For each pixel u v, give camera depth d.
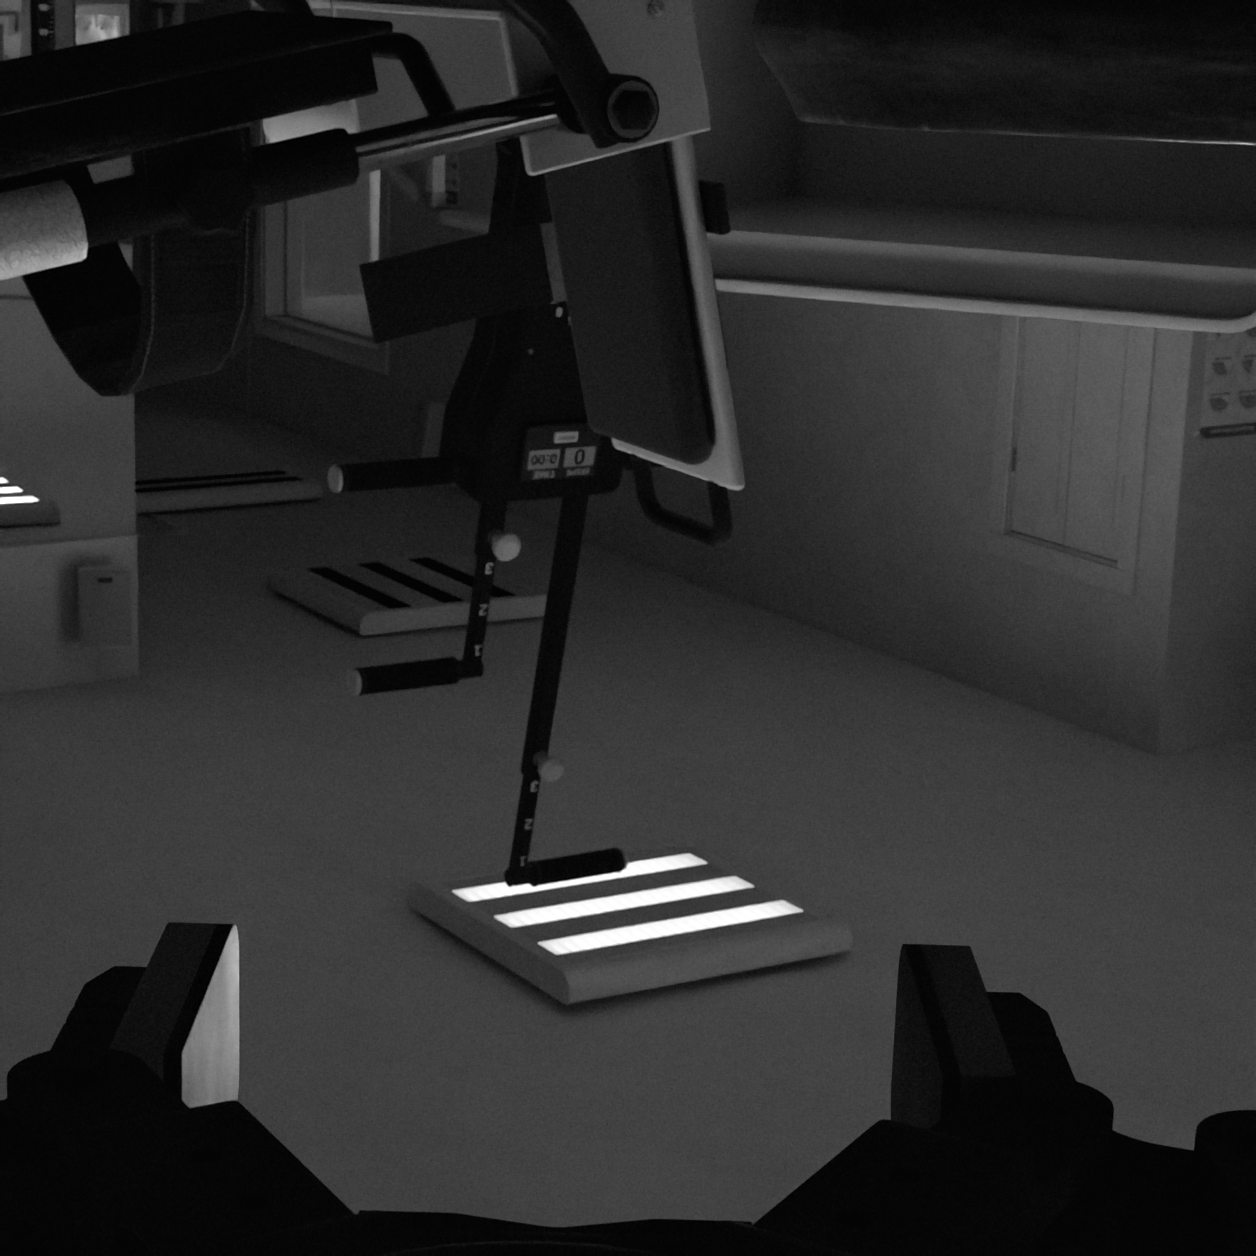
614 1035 4.769
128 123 1.125
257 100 1.151
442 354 9.559
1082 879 5.675
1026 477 6.903
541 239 1.498
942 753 6.561
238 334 1.181
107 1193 0.209
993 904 5.504
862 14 0.445
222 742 6.462
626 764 6.388
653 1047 4.721
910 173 2.358
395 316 1.483
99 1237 0.212
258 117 1.155
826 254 2.039
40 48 5.547
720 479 1.336
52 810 5.913
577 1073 4.601
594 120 1.139
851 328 7.475
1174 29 0.412
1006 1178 0.209
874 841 5.880
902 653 7.428
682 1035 4.779
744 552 8.045
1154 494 6.501
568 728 6.673
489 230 3.337
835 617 7.681
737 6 2.232
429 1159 4.253
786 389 7.772
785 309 7.735
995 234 2.100
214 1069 0.262
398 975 5.018
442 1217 0.213
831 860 5.745
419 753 6.424
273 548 8.589
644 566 8.500
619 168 1.290
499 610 7.679
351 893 5.449
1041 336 6.796
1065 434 6.761
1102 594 6.699
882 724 6.798
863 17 0.445
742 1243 0.189
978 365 7.019
